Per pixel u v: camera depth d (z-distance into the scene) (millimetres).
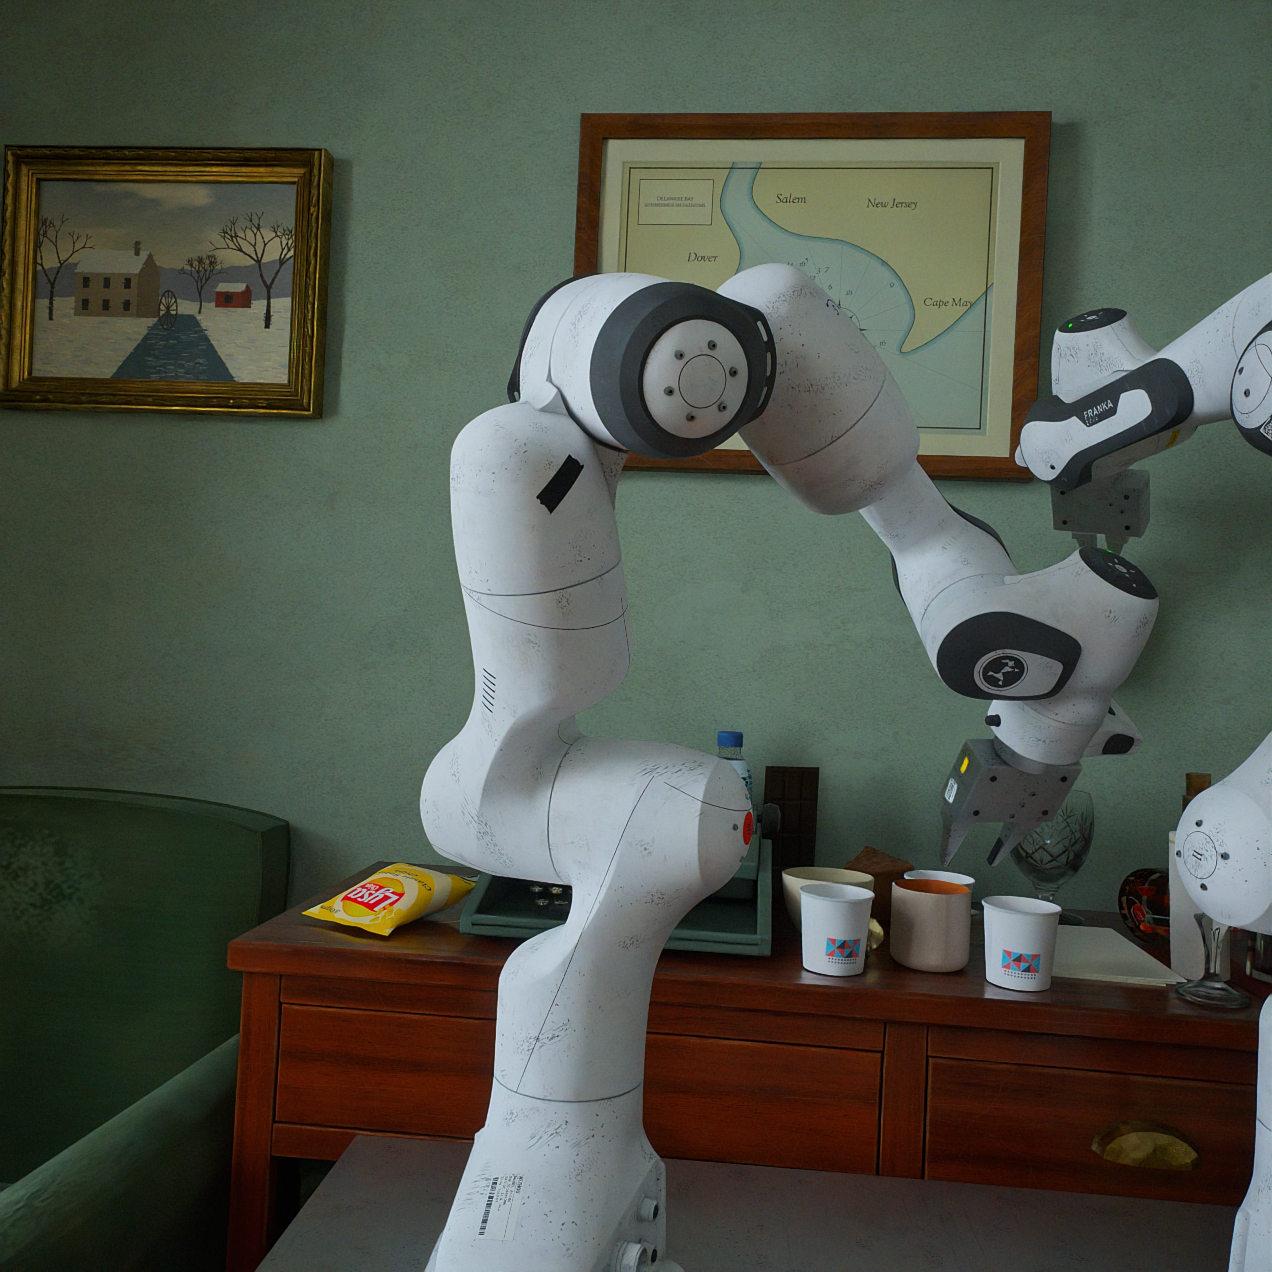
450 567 1572
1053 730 947
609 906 767
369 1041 1127
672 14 1555
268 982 1138
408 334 1585
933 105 1517
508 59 1577
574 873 783
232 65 1618
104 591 1623
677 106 1552
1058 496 1356
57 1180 985
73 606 1627
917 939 1133
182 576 1611
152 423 1620
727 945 1133
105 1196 995
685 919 1222
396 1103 1123
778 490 1528
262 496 1602
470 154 1580
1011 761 996
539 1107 779
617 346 639
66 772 1623
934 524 957
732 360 649
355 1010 1130
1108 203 1491
